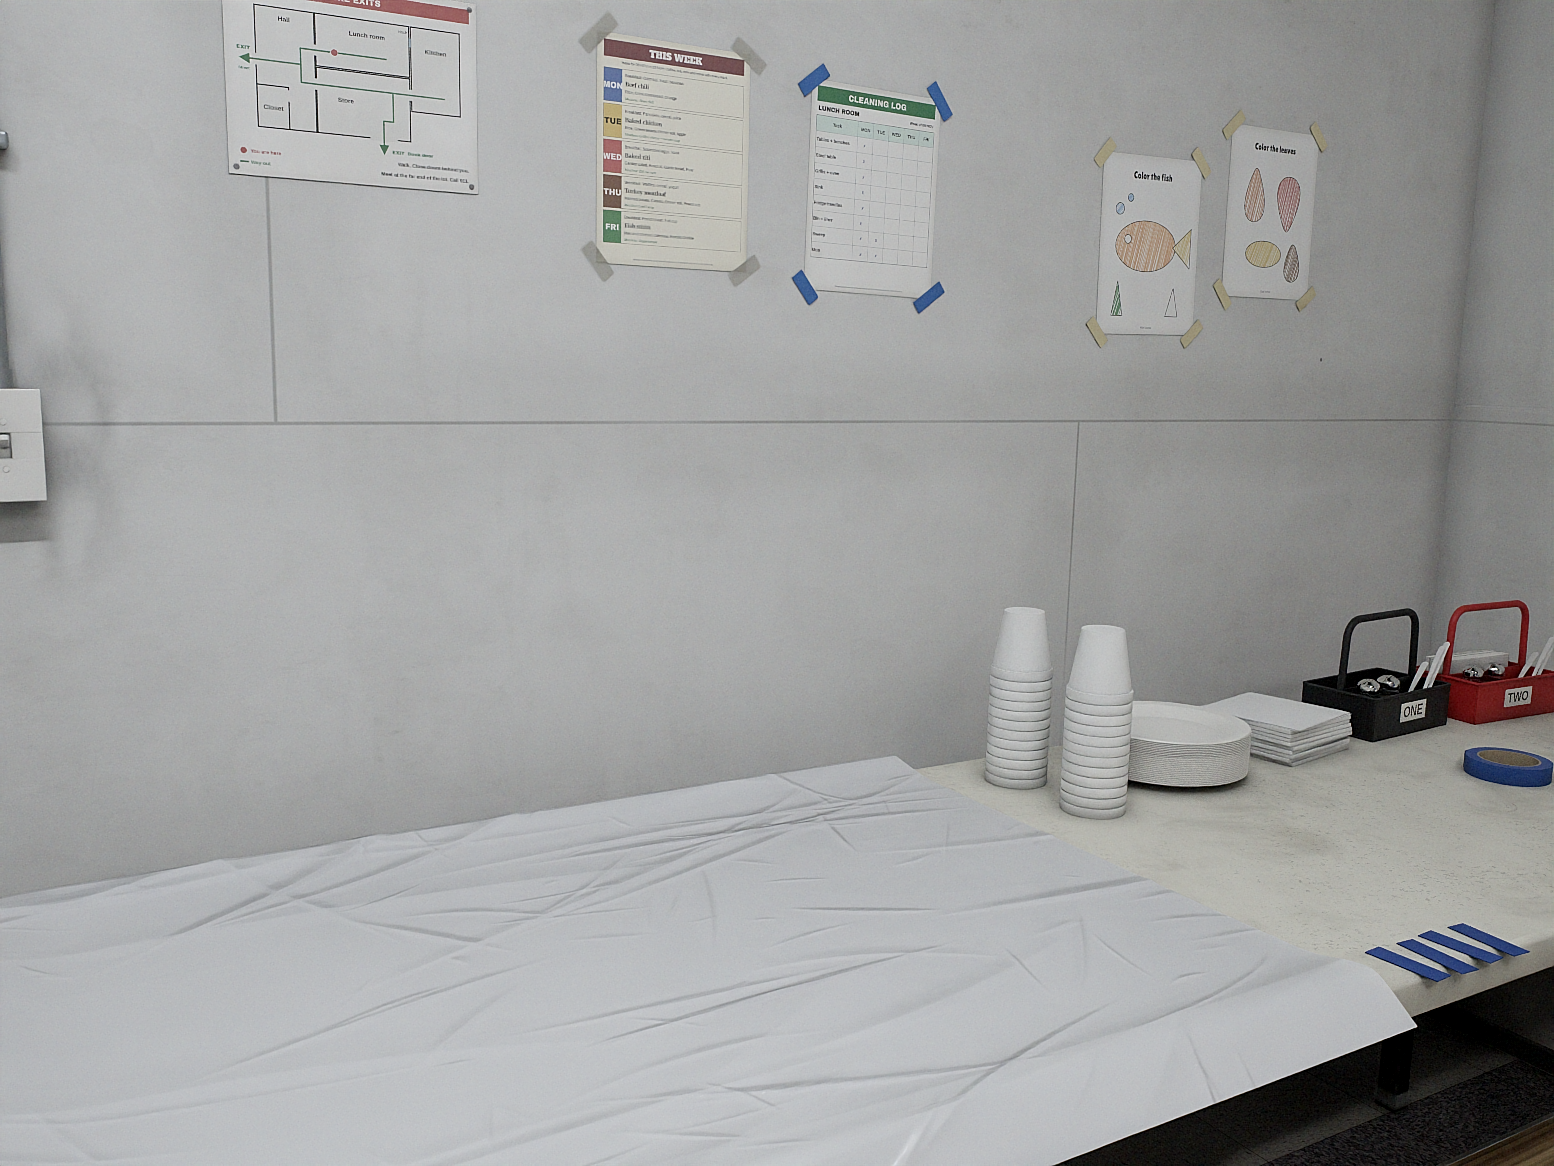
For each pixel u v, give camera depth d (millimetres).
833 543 1947
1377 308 2481
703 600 1852
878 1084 1058
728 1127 994
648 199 1724
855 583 1977
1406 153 2458
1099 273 2126
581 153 1670
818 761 1991
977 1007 1193
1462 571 2648
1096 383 2159
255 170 1483
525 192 1642
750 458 1857
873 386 1942
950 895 1444
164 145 1436
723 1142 969
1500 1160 1507
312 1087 1038
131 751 1509
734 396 1830
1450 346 2608
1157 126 2143
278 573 1561
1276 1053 1147
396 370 1595
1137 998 1215
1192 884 1497
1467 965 1304
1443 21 2456
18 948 1254
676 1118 1006
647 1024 1149
